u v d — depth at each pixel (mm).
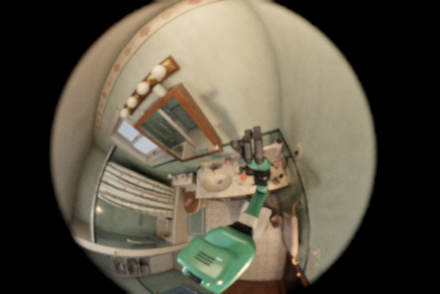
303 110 324
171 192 1882
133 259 662
